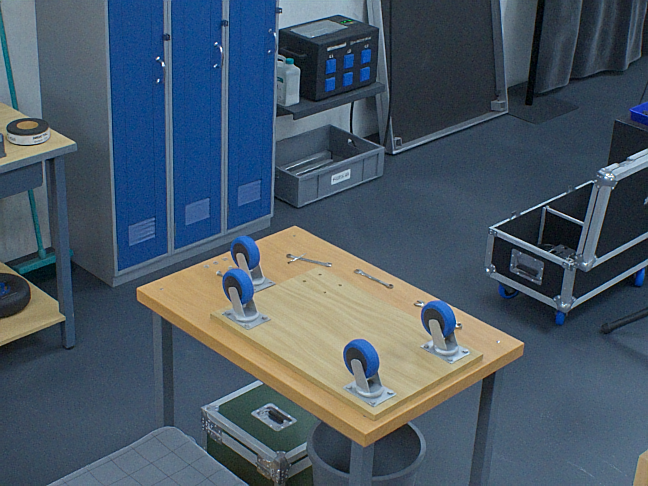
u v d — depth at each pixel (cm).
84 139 486.7
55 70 487.3
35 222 497.8
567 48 727.3
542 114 705.9
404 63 644.2
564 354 474.0
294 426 350.2
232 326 310.7
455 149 654.3
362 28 580.7
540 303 509.1
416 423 429.2
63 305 452.2
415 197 597.6
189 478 311.0
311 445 323.0
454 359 300.5
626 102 732.1
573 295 478.3
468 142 663.9
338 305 322.4
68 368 450.8
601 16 743.5
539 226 521.5
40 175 422.0
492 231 493.3
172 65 482.2
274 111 533.7
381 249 546.8
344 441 341.1
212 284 333.5
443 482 400.1
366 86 594.0
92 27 457.8
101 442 411.5
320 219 571.5
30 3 482.6
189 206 518.3
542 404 442.8
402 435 336.0
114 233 493.0
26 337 468.6
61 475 394.6
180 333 476.2
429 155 645.4
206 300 325.6
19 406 427.8
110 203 486.7
